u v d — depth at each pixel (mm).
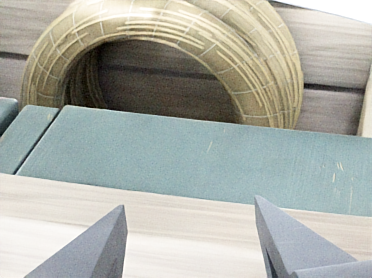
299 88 1135
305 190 518
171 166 532
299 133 577
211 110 1194
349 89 1180
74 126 566
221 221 432
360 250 418
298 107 1146
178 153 545
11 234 422
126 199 443
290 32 1147
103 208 435
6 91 1214
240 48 1023
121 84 1193
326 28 1140
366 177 534
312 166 542
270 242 263
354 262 228
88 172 519
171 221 429
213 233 423
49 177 511
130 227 422
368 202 510
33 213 426
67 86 1106
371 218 442
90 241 259
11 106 584
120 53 1178
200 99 1190
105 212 432
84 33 1023
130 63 1182
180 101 1193
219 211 440
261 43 1066
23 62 1196
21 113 586
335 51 1150
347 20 1134
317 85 1185
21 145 549
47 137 551
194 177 522
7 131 563
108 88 1197
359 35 1140
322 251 248
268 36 1078
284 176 530
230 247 415
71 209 431
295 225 266
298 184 523
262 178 526
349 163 547
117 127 568
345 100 1171
